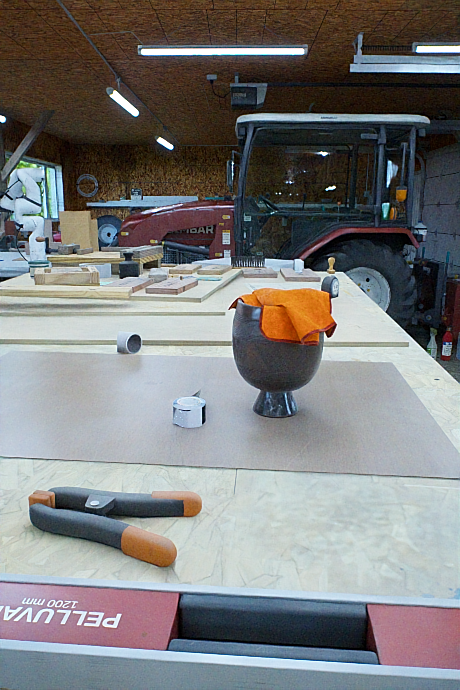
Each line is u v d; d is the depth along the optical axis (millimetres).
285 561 444
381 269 4762
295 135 5098
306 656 311
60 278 1710
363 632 348
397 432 703
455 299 5052
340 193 10997
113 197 11068
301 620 349
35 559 444
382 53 4536
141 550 438
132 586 368
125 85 5685
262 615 350
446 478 583
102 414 758
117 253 2321
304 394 848
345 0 3411
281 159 10852
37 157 8865
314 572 430
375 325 1326
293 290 706
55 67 5050
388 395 846
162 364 1010
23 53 4604
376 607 351
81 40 4250
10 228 7315
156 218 4931
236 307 739
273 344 690
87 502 492
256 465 609
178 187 11006
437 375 959
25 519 501
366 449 652
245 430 706
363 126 4613
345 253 4716
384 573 430
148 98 6425
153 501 500
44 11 3631
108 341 1159
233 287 1980
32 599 356
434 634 329
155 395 839
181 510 503
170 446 656
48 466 606
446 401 826
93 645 319
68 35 4129
